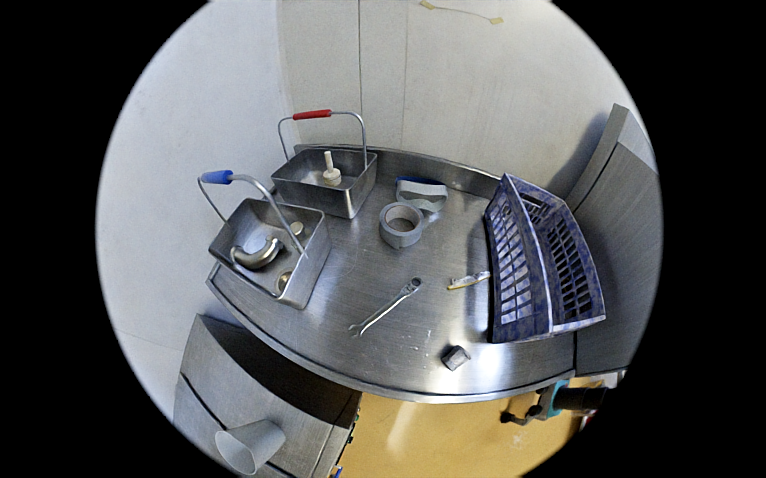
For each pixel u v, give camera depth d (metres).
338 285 0.342
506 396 0.139
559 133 0.253
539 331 0.132
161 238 0.152
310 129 0.586
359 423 0.536
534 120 0.284
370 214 0.470
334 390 0.325
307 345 0.254
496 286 0.314
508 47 0.147
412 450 0.349
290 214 0.364
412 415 0.576
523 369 0.177
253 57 0.215
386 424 0.534
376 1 0.135
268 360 0.320
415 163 0.524
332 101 0.471
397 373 0.226
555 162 0.334
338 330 0.280
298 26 0.202
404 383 0.211
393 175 0.591
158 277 0.132
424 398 0.179
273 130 0.494
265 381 0.196
